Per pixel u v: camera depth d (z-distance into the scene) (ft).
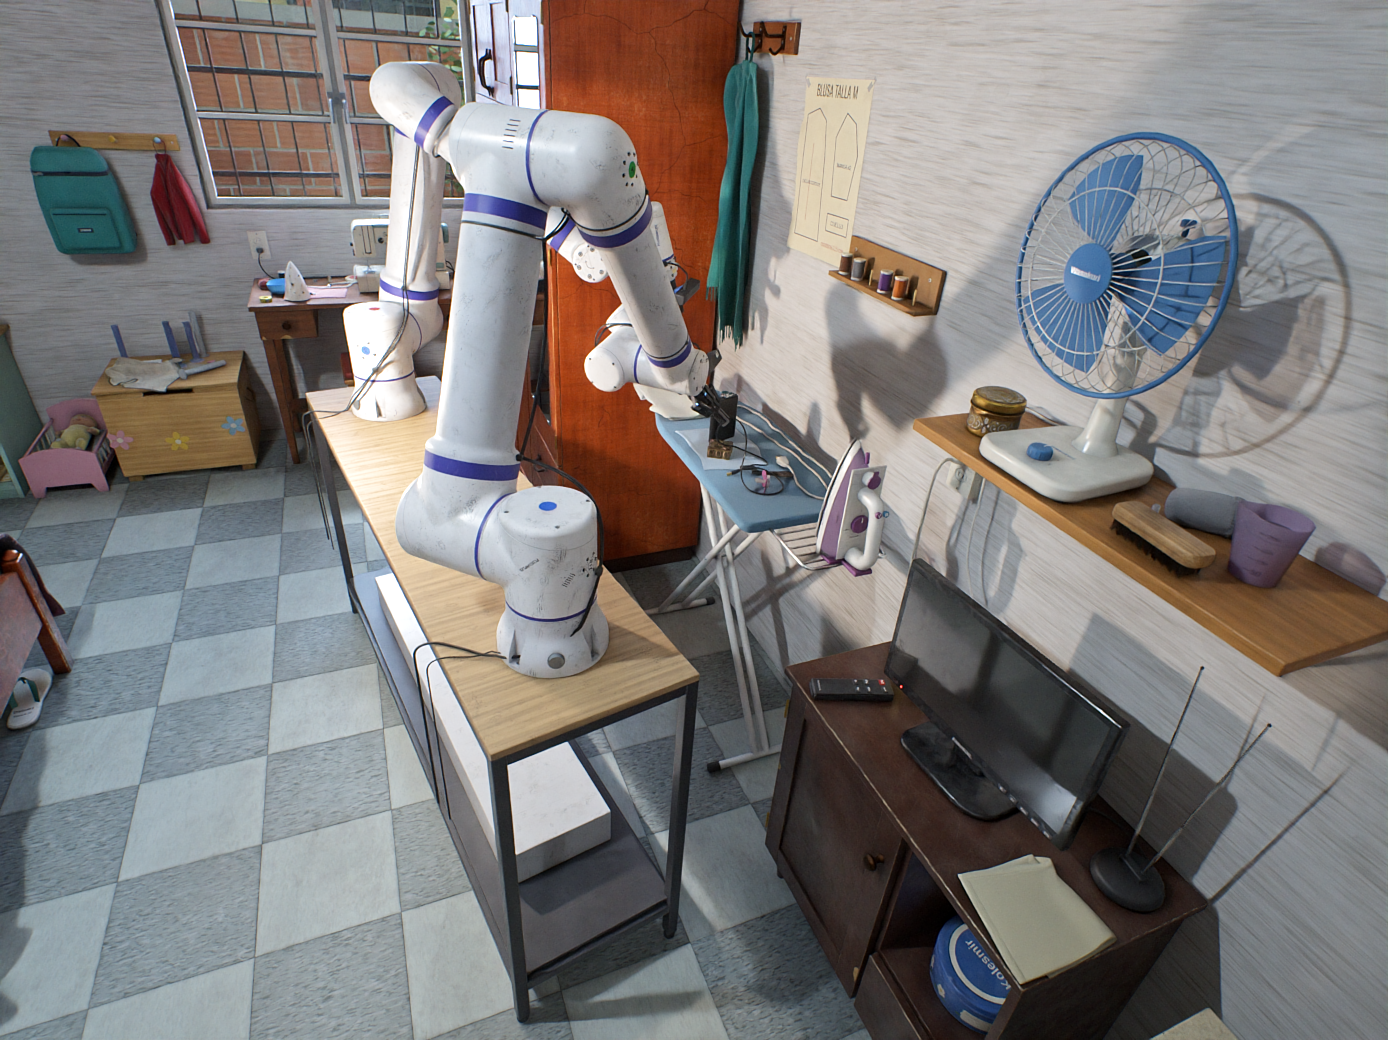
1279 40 3.145
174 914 5.722
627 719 7.681
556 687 4.280
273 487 11.021
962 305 5.027
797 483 6.178
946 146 4.946
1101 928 3.732
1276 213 3.251
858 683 5.069
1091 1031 4.556
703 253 8.014
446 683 6.790
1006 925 3.737
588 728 4.160
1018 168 4.448
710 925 5.926
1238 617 2.921
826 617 7.292
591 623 4.400
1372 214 2.947
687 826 6.668
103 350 11.134
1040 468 3.675
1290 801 3.565
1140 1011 4.553
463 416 4.091
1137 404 3.978
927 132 5.084
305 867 6.109
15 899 5.738
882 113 5.469
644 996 5.451
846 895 5.098
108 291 10.803
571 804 5.800
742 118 6.966
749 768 7.256
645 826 6.640
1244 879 3.830
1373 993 3.360
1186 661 3.942
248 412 11.375
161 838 6.239
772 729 7.697
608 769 7.135
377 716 7.495
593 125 3.655
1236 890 3.878
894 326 5.704
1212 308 3.554
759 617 8.695
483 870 5.655
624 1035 5.227
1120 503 3.369
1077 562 4.484
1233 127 3.355
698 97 7.217
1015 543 4.912
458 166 3.915
